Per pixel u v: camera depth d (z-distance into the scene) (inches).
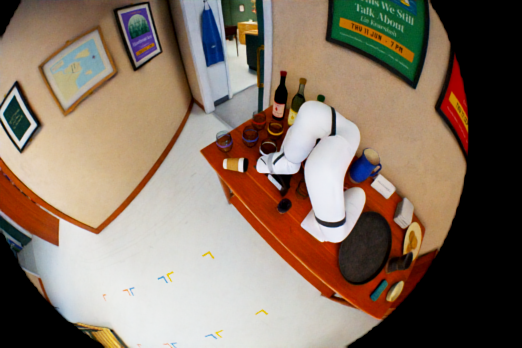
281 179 21.25
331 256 13.82
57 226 39.57
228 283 33.77
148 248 43.14
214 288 32.61
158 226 49.91
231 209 53.33
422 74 6.23
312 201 9.80
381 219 13.95
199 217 52.17
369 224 14.67
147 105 56.82
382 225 13.22
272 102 41.98
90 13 21.34
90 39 25.58
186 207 55.36
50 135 22.68
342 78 21.21
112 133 43.68
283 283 30.85
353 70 18.42
